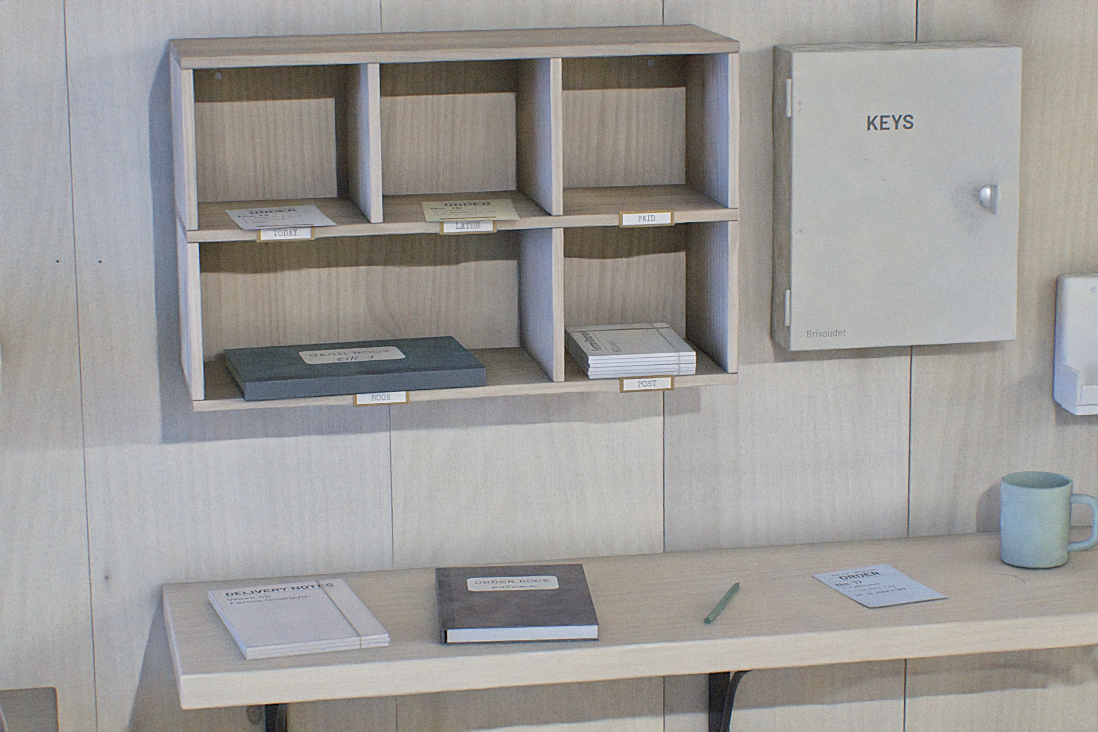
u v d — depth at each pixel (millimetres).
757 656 2838
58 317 2963
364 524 3074
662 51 2823
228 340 2994
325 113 2963
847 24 3062
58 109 2918
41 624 3028
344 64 2956
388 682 2769
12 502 2995
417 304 3025
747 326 3111
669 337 2975
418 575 3061
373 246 3003
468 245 3022
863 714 3235
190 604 2962
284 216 2850
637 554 3134
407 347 2957
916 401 3167
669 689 3183
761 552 3137
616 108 3022
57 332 2966
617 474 3118
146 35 2920
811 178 3006
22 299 2952
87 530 3017
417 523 3085
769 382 3130
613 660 2809
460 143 2997
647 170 3043
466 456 3080
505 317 3046
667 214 2857
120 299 2972
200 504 3034
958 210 3045
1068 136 3137
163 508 3027
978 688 3256
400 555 3089
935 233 3045
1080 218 3160
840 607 2928
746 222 3086
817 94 2988
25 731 2838
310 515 3060
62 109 2919
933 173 3031
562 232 2843
